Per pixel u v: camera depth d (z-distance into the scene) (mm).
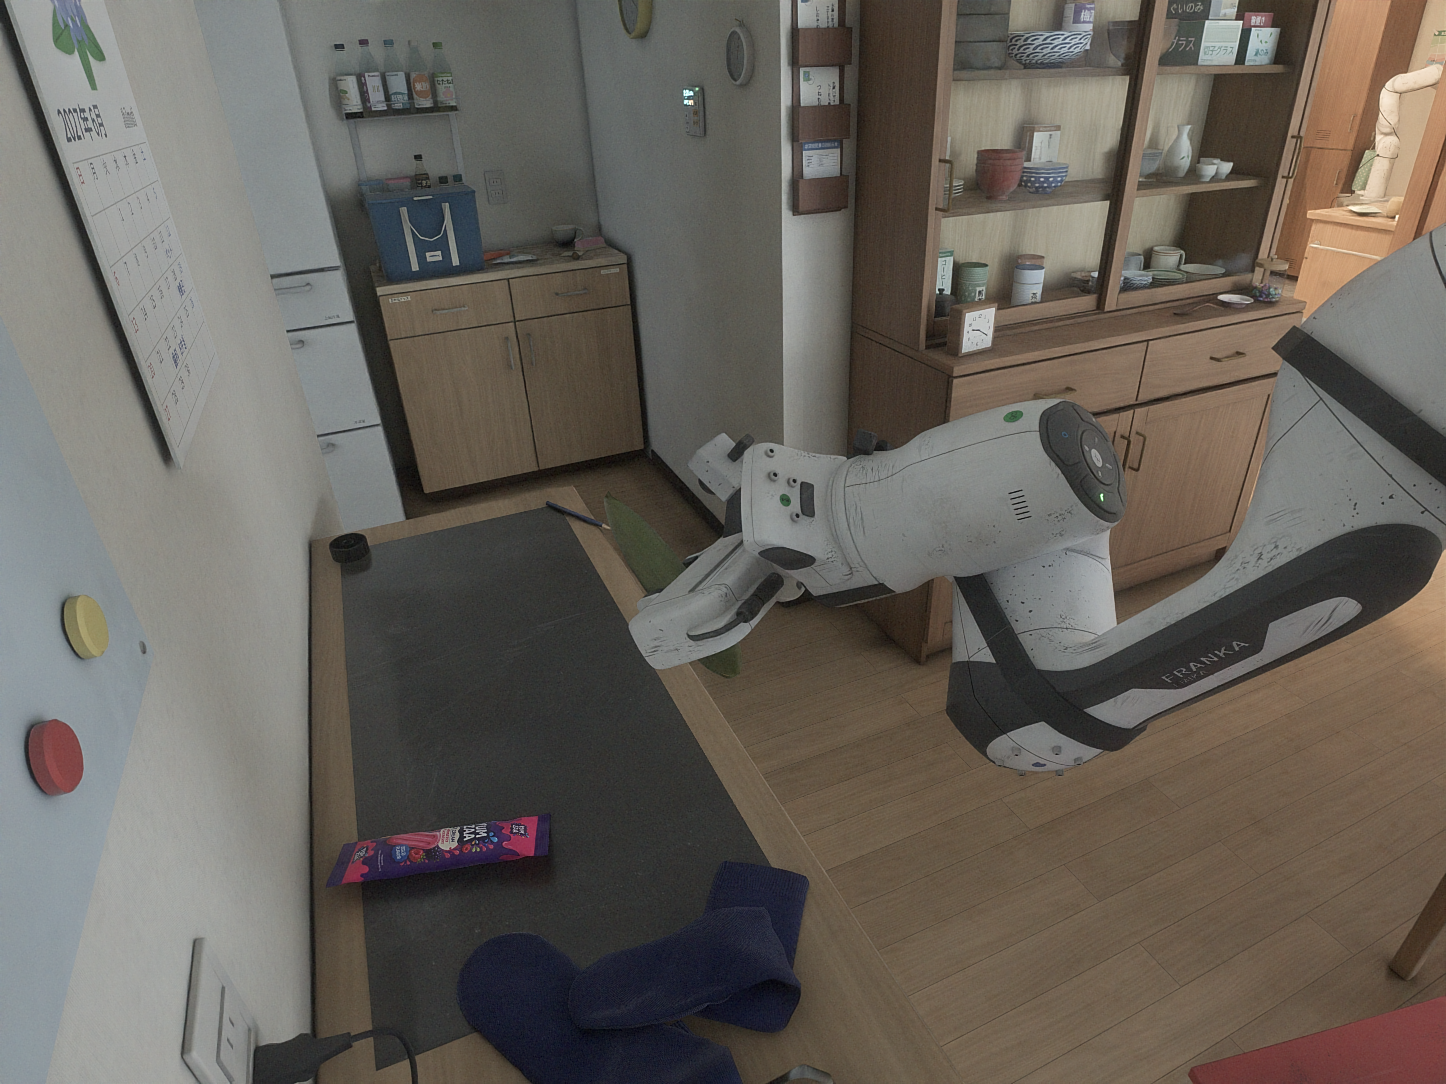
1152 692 413
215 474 813
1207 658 387
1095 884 1780
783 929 702
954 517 439
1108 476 431
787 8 1917
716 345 2767
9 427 383
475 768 891
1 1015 268
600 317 3411
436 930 720
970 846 1884
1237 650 380
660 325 3255
